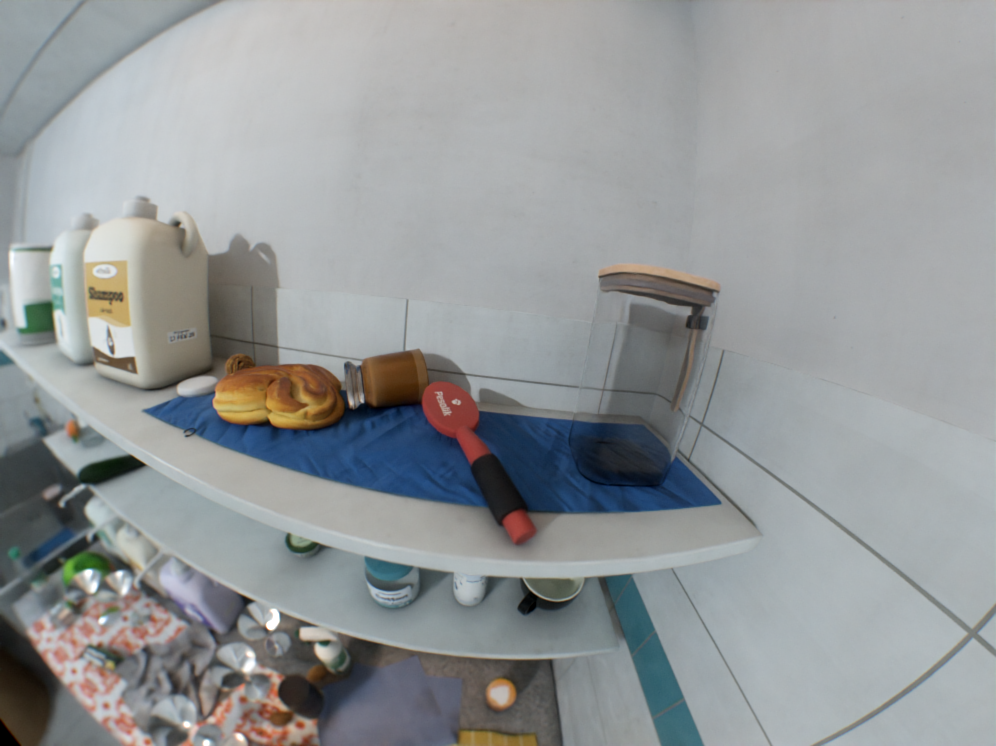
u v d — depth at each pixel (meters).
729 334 0.276
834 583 0.093
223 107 0.275
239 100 0.276
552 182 0.341
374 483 0.189
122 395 0.170
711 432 0.274
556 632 0.311
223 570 0.262
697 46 0.275
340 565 0.364
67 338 0.154
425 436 0.274
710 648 0.167
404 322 0.367
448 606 0.339
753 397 0.222
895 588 0.053
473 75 0.300
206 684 0.211
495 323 0.371
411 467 0.219
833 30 0.080
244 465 0.164
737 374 0.248
